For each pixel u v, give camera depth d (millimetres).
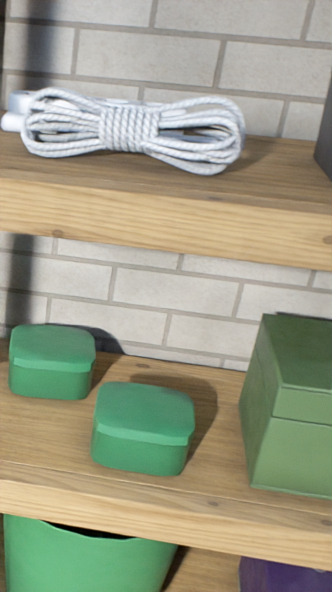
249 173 892
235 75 1111
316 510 991
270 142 1080
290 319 1122
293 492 1017
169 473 1035
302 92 1105
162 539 1005
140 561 1145
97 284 1327
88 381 1198
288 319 1121
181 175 860
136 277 1305
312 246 767
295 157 995
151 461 1026
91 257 1303
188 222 780
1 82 1184
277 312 1286
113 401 1068
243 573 1387
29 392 1202
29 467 1037
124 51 1125
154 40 1109
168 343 1358
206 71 1116
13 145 948
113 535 1460
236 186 830
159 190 792
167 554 1182
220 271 1270
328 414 947
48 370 1177
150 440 1008
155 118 840
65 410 1178
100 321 1363
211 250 790
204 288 1291
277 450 988
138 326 1353
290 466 997
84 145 877
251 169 912
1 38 1150
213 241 785
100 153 938
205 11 1076
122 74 1142
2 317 1399
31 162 870
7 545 1274
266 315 1129
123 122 851
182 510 975
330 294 1251
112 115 857
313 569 1227
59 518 1023
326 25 1055
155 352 1372
